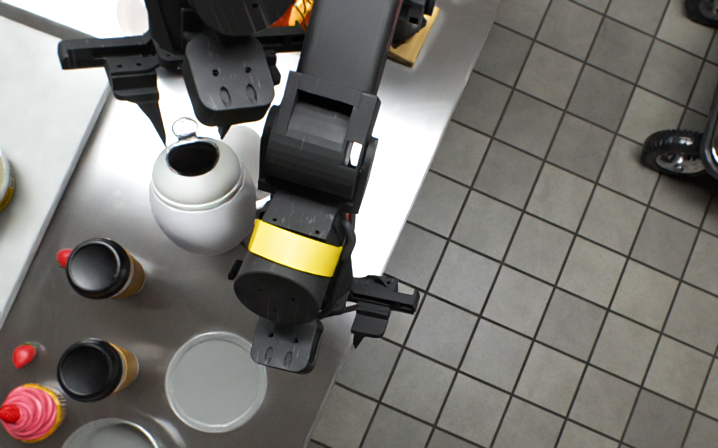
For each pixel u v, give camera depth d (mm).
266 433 759
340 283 507
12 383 749
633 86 1779
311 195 451
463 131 1736
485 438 1641
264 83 387
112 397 754
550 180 1733
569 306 1694
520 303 1688
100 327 762
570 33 1788
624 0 1809
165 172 499
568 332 1686
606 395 1672
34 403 695
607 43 1790
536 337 1680
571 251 1713
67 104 789
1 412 669
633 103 1773
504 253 1702
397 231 797
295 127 406
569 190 1733
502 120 1746
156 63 429
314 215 441
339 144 406
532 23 1785
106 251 669
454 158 1725
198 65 373
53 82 791
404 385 1646
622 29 1798
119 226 778
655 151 1633
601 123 1761
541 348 1677
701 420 1678
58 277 767
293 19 769
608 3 1805
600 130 1758
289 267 422
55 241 772
